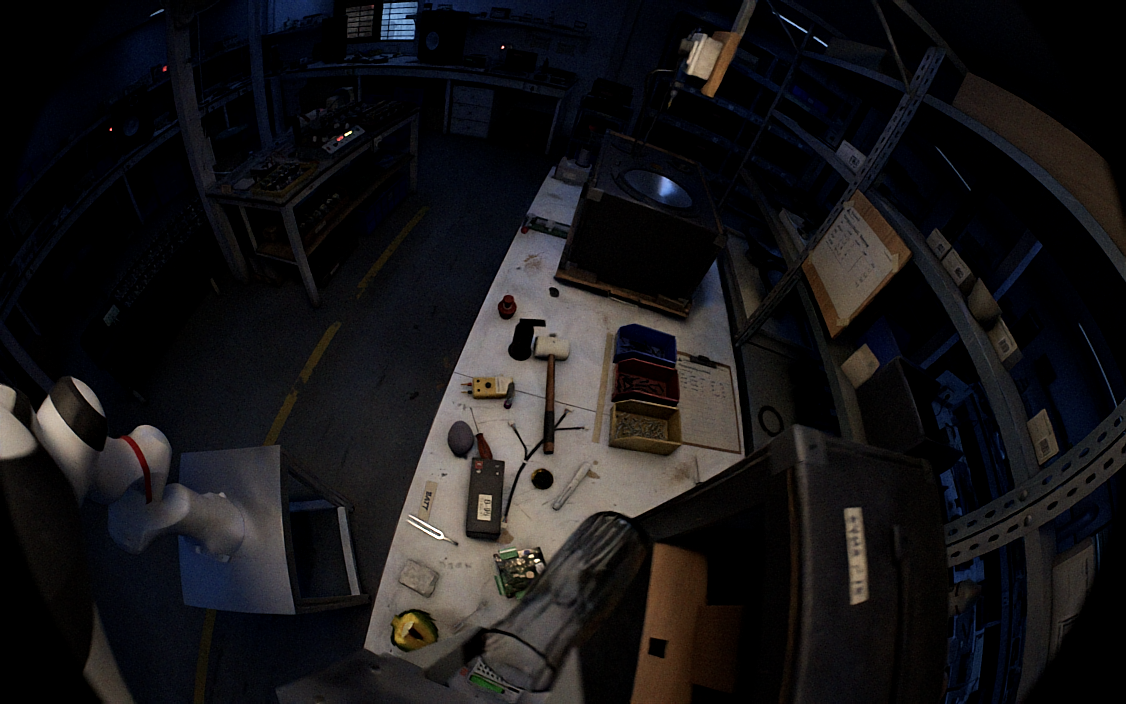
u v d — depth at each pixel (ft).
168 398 3.836
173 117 5.198
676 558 1.430
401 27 13.515
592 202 2.993
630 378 3.288
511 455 2.634
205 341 4.729
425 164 9.674
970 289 1.605
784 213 3.668
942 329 4.095
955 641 0.748
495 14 8.675
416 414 5.286
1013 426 0.684
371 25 9.178
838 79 2.955
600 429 2.929
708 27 8.344
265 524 1.950
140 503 0.838
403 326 6.154
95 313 3.610
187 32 1.473
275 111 9.070
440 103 10.660
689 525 1.212
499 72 9.260
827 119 8.358
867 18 2.320
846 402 2.097
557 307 3.615
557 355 3.127
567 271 3.662
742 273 4.808
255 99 6.639
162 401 3.745
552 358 3.082
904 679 0.353
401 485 4.597
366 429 4.919
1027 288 4.712
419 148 10.293
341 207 5.786
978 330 1.169
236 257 5.106
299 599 1.797
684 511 1.288
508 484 2.497
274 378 4.876
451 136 11.251
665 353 3.544
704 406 3.300
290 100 9.886
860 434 1.949
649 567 1.378
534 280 3.769
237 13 5.578
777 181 4.154
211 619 2.306
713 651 1.039
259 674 2.169
